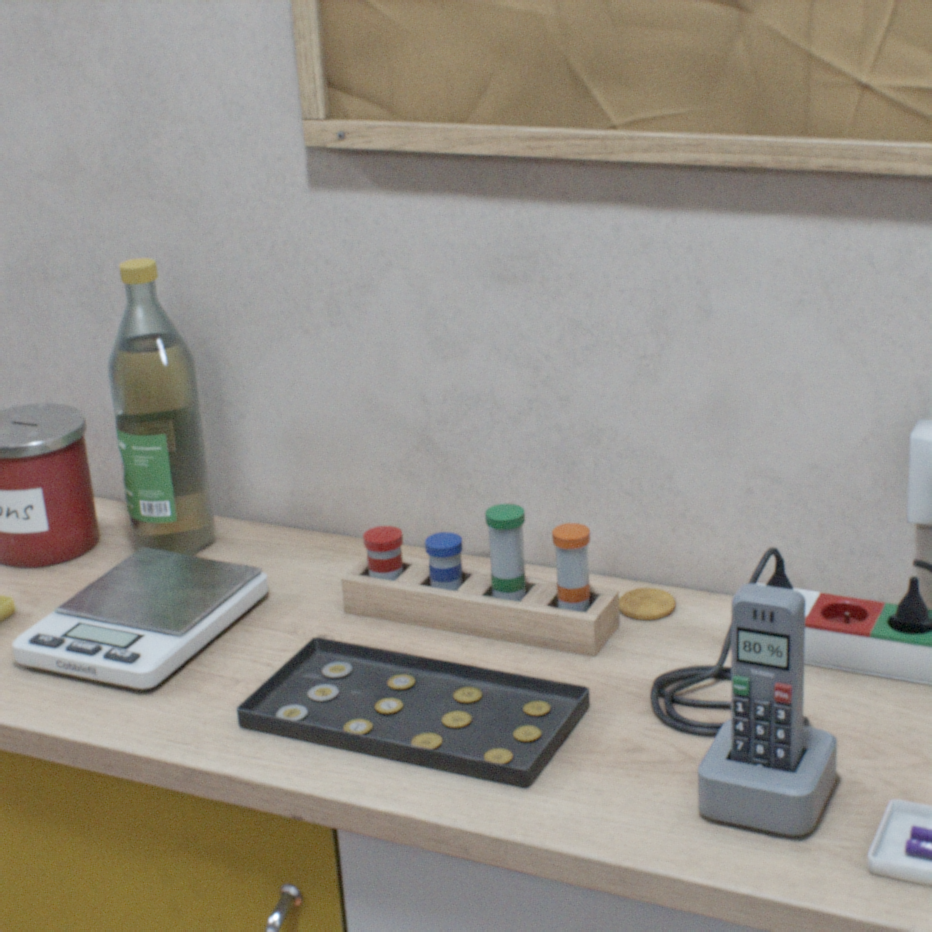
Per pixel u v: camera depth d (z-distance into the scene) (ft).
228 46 5.128
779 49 4.375
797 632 3.830
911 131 4.310
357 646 4.798
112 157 5.468
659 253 4.780
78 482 5.510
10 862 4.918
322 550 5.520
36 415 5.579
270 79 5.108
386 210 5.107
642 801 4.110
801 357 4.715
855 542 4.856
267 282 5.392
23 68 5.486
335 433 5.501
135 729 4.551
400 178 5.045
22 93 5.526
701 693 4.561
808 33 4.328
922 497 4.576
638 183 4.728
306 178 5.185
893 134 4.332
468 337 5.151
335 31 4.902
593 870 3.932
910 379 4.604
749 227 4.638
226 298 5.484
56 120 5.508
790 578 4.989
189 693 4.713
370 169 5.077
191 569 5.210
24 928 5.006
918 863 3.810
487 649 4.850
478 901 4.190
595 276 4.892
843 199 4.497
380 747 4.337
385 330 5.269
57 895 4.882
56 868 4.839
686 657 4.744
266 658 4.873
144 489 5.432
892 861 3.764
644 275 4.825
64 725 4.591
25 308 5.868
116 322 5.718
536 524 5.300
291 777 4.293
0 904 5.012
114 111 5.397
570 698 4.545
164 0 5.163
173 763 4.399
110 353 5.780
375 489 5.516
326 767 4.327
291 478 5.648
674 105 4.551
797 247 4.601
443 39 4.767
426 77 4.833
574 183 4.811
